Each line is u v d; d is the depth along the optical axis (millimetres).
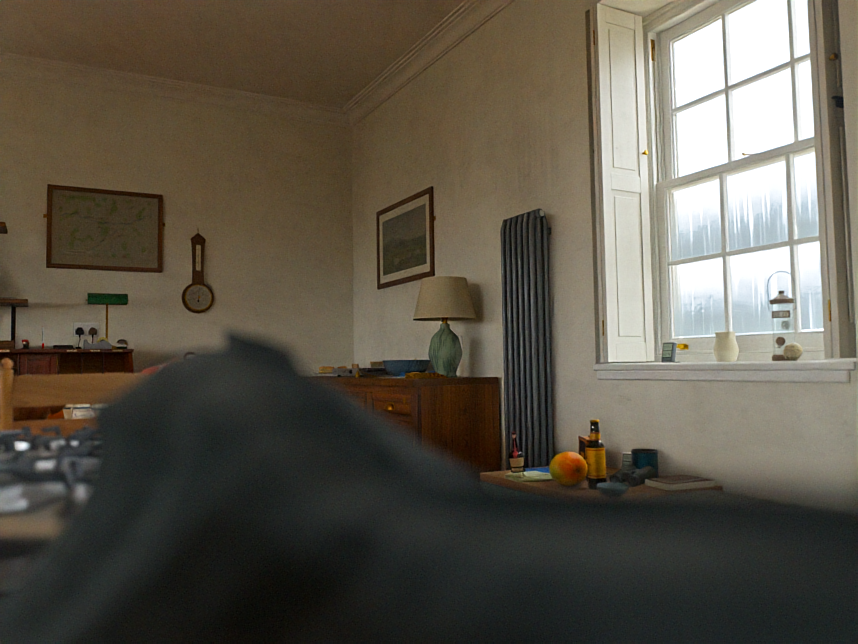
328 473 328
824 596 131
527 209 3432
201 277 4809
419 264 4394
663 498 210
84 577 347
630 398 2813
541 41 3351
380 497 290
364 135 5206
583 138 3080
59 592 343
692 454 2539
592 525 213
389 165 4819
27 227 4356
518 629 187
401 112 4667
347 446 363
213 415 390
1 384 1600
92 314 4501
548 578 179
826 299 2096
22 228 4343
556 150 3242
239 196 4988
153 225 4697
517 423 3253
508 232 3342
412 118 4526
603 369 2923
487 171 3748
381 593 236
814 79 2137
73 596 339
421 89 4422
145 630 292
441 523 234
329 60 4448
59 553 372
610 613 169
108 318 4544
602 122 2969
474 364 3835
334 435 375
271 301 5053
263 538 303
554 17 3267
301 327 5146
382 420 442
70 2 3680
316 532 279
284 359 492
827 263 2098
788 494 171
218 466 358
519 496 239
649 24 3139
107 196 4574
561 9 3223
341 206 5349
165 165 4764
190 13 3823
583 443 2596
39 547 676
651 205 3117
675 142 3123
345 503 285
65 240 4444
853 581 131
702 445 2501
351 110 5239
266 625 275
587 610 174
